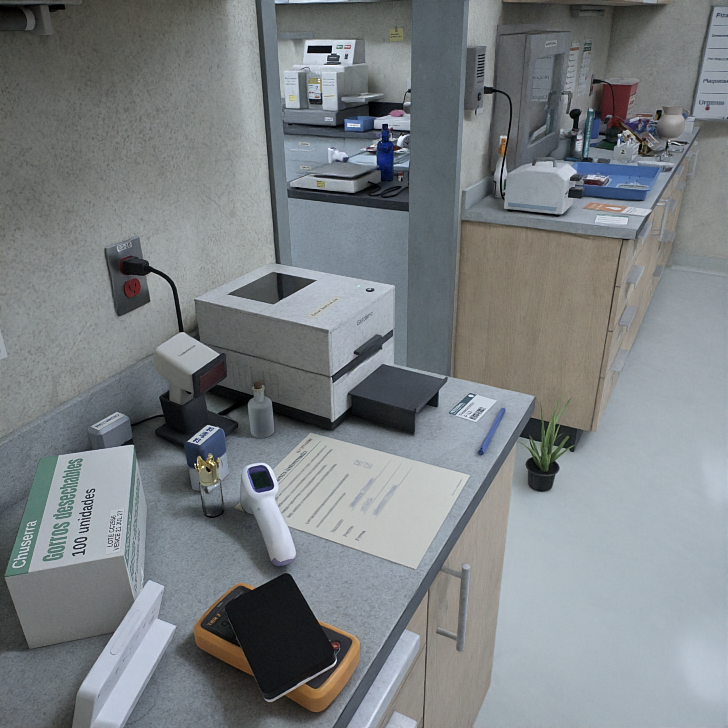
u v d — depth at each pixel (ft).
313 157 14.314
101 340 3.533
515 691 5.559
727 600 6.377
